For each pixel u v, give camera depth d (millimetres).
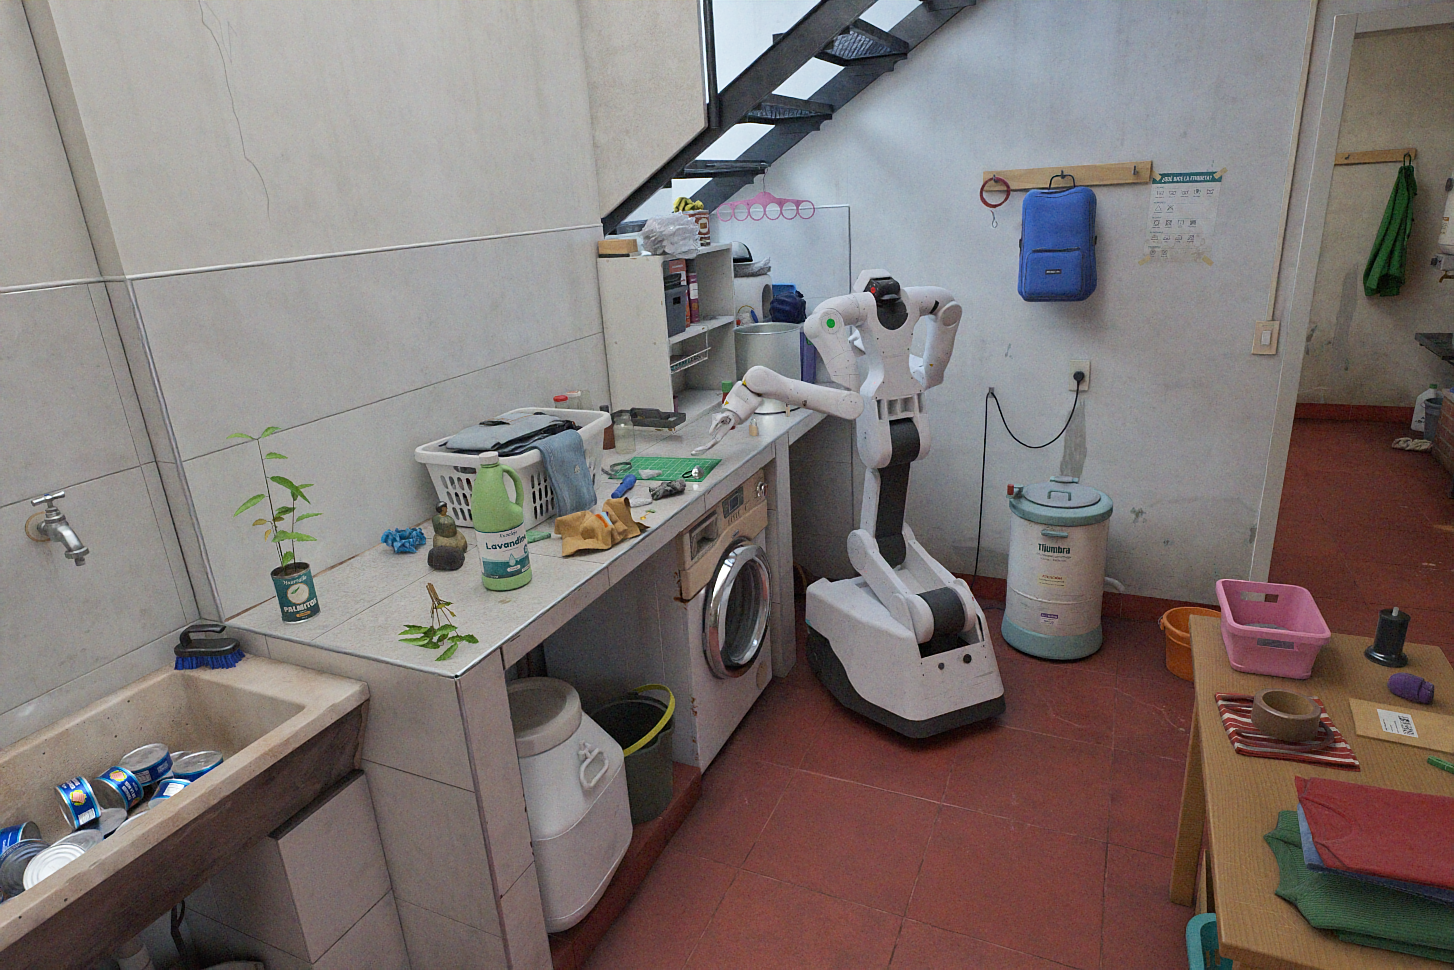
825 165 3428
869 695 2839
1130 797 2504
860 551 3027
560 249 2809
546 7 2651
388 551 2169
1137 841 2339
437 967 1916
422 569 2047
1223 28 2757
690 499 2399
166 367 1688
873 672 2823
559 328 2840
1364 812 1215
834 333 2670
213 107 1735
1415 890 1108
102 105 1551
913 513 3737
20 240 1514
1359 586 3628
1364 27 2606
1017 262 3237
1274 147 2799
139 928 1396
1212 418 3127
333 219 2015
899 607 2784
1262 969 1163
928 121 3212
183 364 1717
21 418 1533
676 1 2661
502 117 2512
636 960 2074
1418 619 3346
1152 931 2062
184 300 1709
